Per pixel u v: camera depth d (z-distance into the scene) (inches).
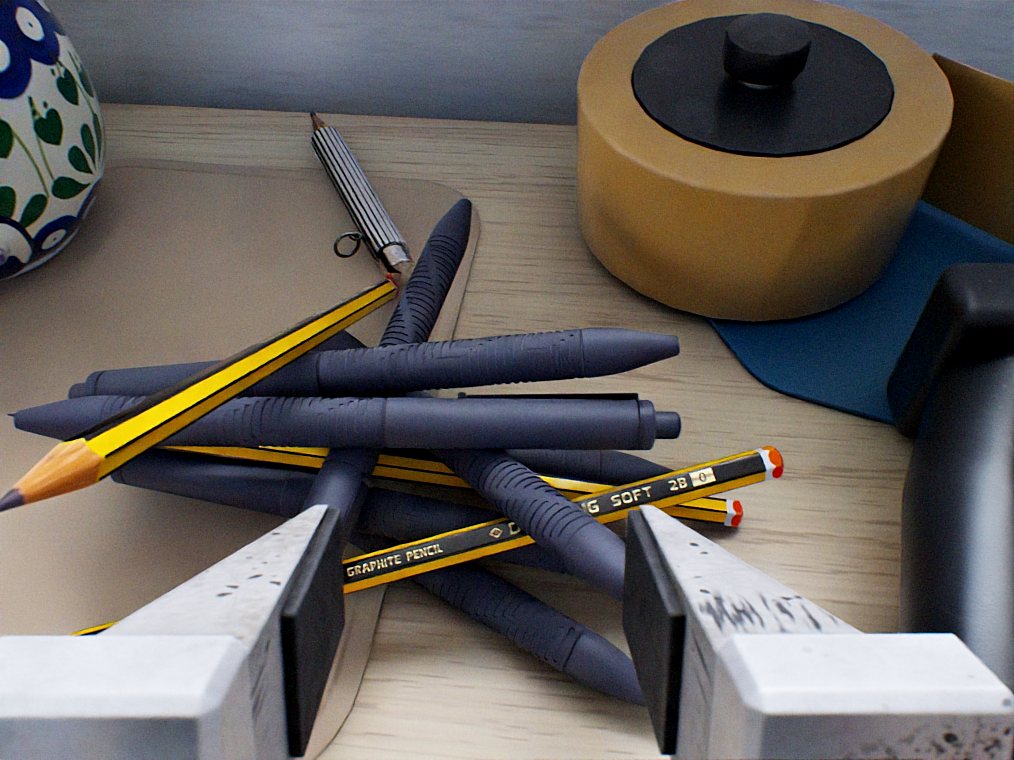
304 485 7.27
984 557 6.03
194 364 7.42
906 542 6.67
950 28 12.06
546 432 6.73
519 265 10.75
